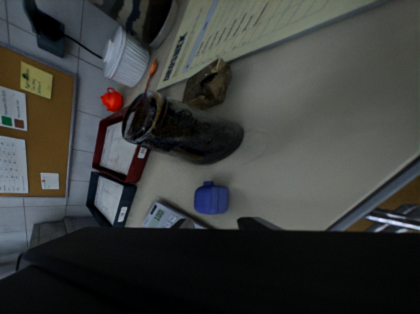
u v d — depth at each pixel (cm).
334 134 11.7
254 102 16.2
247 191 16.7
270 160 15.0
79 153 61.8
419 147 9.0
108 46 30.6
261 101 15.7
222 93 18.5
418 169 10.1
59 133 53.2
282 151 14.2
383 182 10.0
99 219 54.9
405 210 25.8
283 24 13.8
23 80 41.8
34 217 68.8
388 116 9.8
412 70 9.2
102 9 24.8
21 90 42.8
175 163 26.2
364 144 10.5
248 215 16.6
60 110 49.6
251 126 16.4
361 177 10.6
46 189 62.5
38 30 36.1
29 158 53.3
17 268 44.7
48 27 35.4
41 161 55.6
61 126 52.3
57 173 60.5
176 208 25.9
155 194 31.1
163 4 24.5
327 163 11.9
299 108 13.3
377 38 10.2
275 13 14.3
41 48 40.7
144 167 34.7
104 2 23.5
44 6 37.4
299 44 13.3
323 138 12.1
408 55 9.3
